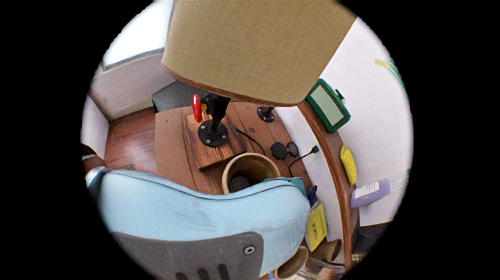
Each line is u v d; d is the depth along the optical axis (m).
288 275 0.084
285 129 0.447
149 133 0.827
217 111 0.191
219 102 0.177
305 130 0.396
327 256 0.130
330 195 0.306
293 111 0.427
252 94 0.066
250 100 0.068
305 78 0.063
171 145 0.247
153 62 0.516
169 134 0.257
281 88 0.066
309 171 0.402
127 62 0.288
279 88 0.065
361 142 0.194
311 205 0.319
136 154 0.664
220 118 0.210
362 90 0.152
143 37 0.235
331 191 0.303
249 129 0.372
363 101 0.161
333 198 0.290
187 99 0.712
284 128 0.447
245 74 0.054
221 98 0.166
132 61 0.320
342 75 0.198
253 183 0.268
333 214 0.274
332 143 0.197
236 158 0.198
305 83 0.068
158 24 0.226
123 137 0.616
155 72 0.636
